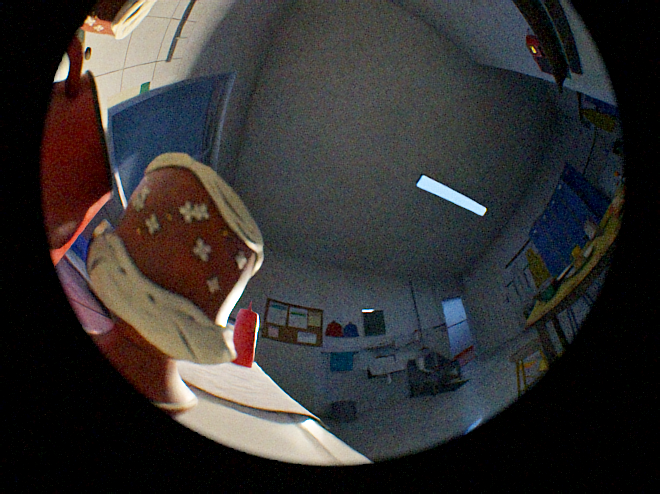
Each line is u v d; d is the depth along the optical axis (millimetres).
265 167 1852
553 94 915
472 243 2650
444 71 1362
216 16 413
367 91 1512
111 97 131
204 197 67
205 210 64
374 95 1528
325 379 934
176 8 177
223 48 649
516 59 550
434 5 730
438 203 2106
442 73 1375
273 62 1366
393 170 1878
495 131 1615
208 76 752
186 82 615
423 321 2000
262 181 1930
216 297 52
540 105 1254
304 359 1165
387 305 2223
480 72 1292
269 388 60
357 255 2525
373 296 2325
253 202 2066
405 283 2715
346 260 2581
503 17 304
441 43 1213
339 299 2129
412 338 1668
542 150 1664
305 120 1636
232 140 1455
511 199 2188
